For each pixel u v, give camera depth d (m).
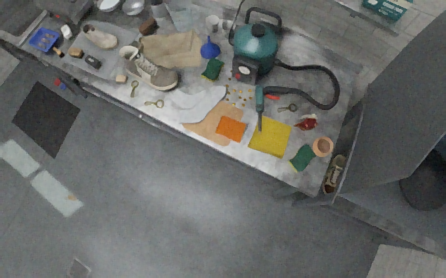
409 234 0.904
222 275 1.692
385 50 0.882
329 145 1.016
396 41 0.806
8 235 1.752
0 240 1.740
